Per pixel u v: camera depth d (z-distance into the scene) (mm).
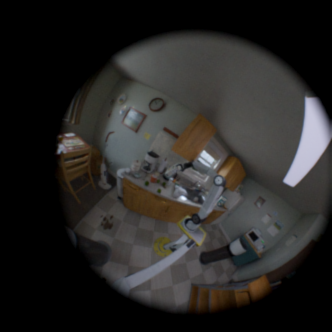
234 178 1378
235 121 549
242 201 1541
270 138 335
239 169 1321
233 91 221
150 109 596
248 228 1030
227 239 1238
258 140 506
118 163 753
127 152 772
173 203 800
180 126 921
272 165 550
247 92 160
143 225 652
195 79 230
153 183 701
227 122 661
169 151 1047
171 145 1014
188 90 401
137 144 801
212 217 1392
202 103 558
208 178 1527
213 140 1175
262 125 314
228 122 649
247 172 1646
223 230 1565
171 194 776
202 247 820
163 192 704
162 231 792
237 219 1475
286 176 342
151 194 652
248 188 1732
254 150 712
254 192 1483
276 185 690
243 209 1515
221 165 1492
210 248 841
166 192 742
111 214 339
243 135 660
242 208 1562
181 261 409
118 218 400
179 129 940
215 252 532
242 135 676
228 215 1683
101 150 441
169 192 783
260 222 867
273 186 812
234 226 1397
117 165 754
